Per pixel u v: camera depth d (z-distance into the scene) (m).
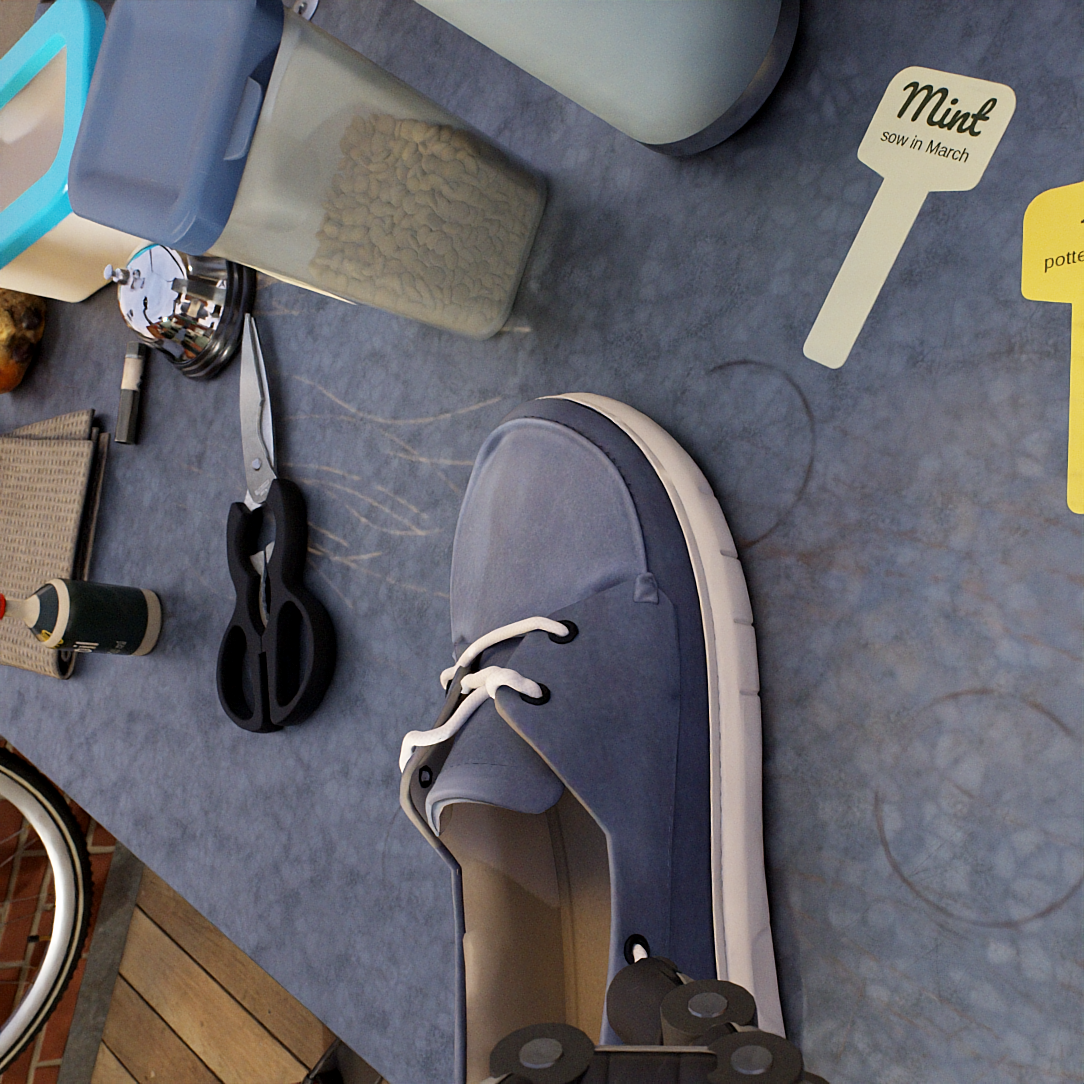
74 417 0.739
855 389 0.382
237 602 0.583
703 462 0.419
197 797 0.610
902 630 0.361
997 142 0.359
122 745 0.667
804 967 0.370
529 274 0.490
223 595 0.616
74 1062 2.327
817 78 0.406
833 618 0.377
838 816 0.368
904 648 0.360
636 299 0.449
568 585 0.378
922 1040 0.342
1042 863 0.326
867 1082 0.352
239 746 0.590
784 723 0.385
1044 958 0.322
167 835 0.625
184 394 0.667
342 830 0.529
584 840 0.406
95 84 0.439
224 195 0.385
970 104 0.366
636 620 0.366
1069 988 0.317
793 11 0.400
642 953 0.332
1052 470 0.336
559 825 0.414
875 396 0.377
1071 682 0.326
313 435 0.579
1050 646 0.331
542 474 0.404
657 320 0.441
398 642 0.518
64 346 0.778
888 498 0.369
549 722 0.340
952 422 0.358
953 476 0.356
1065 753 0.325
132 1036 2.278
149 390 0.694
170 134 0.402
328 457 0.569
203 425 0.649
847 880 0.364
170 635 0.647
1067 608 0.329
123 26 0.432
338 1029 0.515
